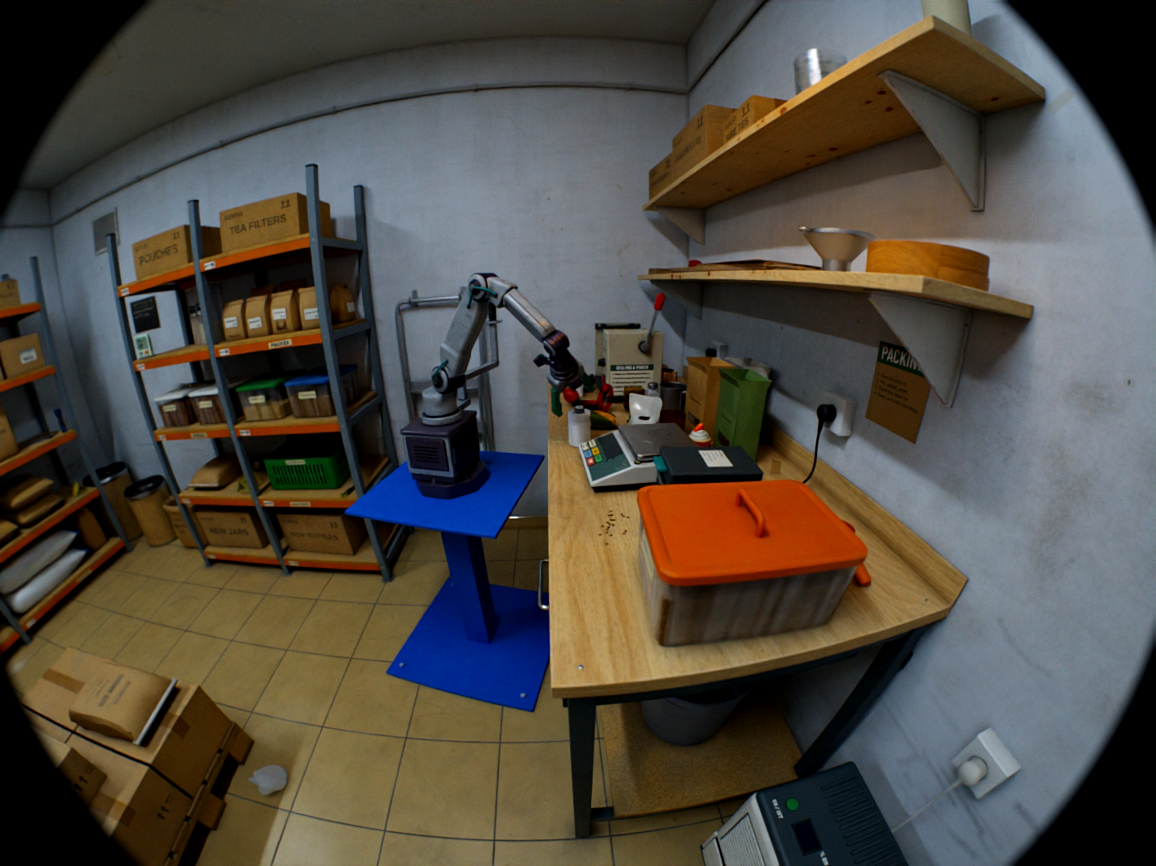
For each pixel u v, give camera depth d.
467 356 1.024
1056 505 0.317
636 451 0.898
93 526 1.517
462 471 1.170
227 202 1.438
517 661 1.397
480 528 0.999
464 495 1.156
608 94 1.432
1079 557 0.275
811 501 0.564
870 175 0.602
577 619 0.550
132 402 1.772
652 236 1.709
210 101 1.182
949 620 0.484
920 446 0.582
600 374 1.849
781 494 0.589
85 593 1.312
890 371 0.648
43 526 1.118
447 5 1.009
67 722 0.496
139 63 0.695
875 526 0.690
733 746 0.868
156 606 1.389
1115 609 0.212
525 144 1.510
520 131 1.484
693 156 0.997
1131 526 0.209
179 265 1.196
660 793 0.767
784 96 0.803
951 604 0.478
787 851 0.414
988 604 0.411
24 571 0.970
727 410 1.012
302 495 1.629
